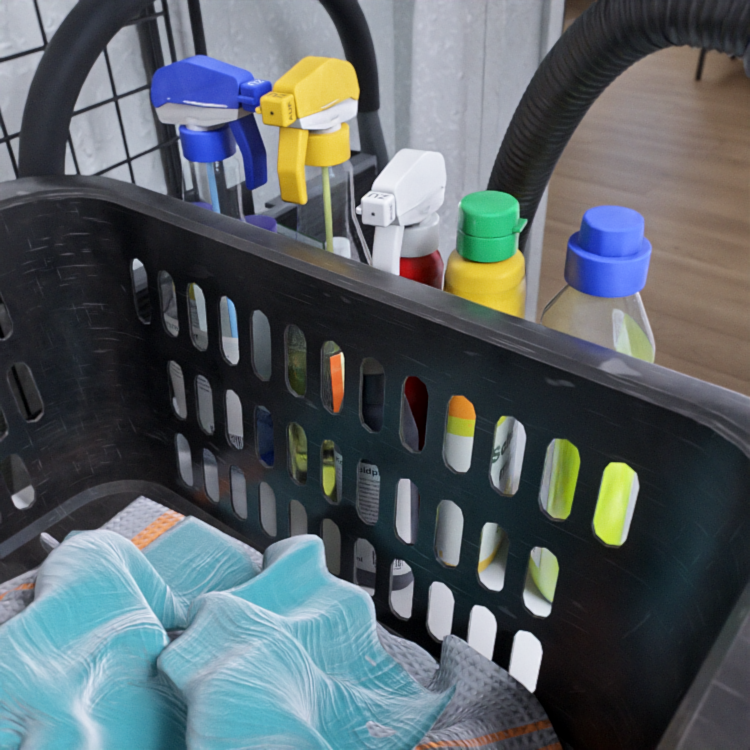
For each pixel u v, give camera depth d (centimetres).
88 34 61.3
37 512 61.4
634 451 36.1
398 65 111.8
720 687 23.3
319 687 44.2
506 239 44.6
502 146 55.7
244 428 54.3
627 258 42.4
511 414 39.7
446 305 40.9
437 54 107.1
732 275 263.4
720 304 249.1
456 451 50.1
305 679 42.9
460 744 42.9
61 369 59.6
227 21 88.6
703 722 22.4
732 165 338.0
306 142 47.7
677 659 36.2
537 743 45.6
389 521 48.6
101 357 60.1
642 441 35.7
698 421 33.6
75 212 55.2
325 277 44.3
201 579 56.1
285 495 54.3
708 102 404.8
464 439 49.4
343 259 45.3
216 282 50.2
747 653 24.1
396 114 115.9
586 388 36.5
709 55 473.5
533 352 37.7
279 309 47.5
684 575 35.9
